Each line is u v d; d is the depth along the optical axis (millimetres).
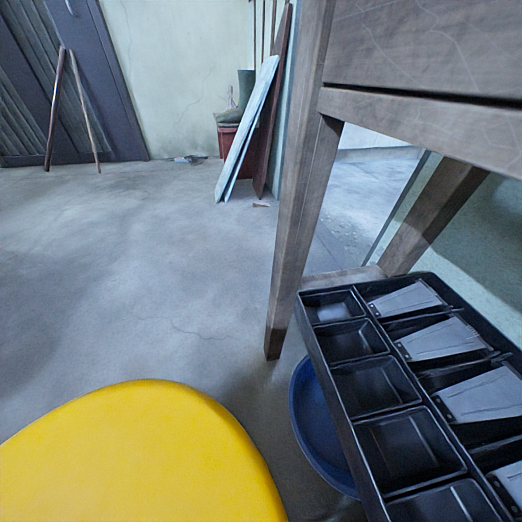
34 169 1793
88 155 1857
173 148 2019
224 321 725
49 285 836
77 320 721
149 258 963
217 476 186
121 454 196
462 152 81
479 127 75
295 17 835
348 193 1512
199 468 190
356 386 268
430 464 215
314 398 554
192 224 1181
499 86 67
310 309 351
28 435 205
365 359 270
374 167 1939
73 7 1301
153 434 207
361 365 266
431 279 368
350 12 125
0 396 552
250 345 663
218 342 669
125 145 1862
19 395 554
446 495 199
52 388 567
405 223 370
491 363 293
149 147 1970
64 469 188
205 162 1986
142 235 1097
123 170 1802
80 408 222
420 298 336
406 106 101
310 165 216
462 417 237
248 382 584
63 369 603
